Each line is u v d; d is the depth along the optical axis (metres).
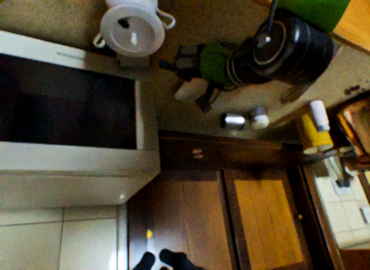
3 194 0.438
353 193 1.354
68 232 0.651
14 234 0.597
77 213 0.679
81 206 0.691
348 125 0.791
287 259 1.069
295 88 0.685
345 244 1.145
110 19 0.335
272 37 0.256
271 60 0.258
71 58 0.438
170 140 0.715
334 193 1.271
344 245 1.139
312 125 0.851
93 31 0.437
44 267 0.597
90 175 0.398
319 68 0.268
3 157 0.326
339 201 1.266
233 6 0.422
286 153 0.993
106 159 0.391
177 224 0.923
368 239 1.243
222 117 0.798
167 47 0.495
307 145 0.849
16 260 0.578
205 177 1.068
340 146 0.882
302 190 1.206
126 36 0.367
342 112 0.807
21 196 0.468
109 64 0.471
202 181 1.057
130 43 0.381
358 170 1.072
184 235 0.918
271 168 1.220
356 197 1.349
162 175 0.975
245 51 0.280
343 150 0.927
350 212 1.267
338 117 0.825
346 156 1.022
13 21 0.400
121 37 0.368
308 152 0.896
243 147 0.856
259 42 0.262
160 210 0.915
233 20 0.450
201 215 0.986
